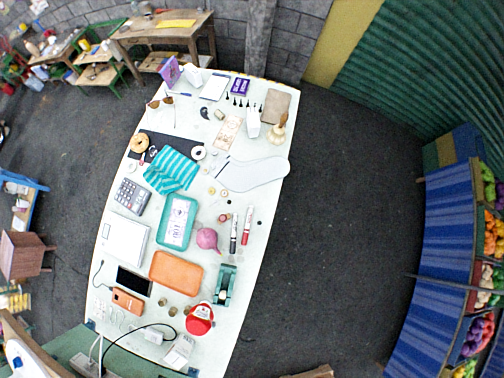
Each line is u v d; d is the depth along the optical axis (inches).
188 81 27.57
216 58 59.78
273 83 28.18
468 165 33.02
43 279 43.76
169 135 25.07
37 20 28.02
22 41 38.25
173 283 20.92
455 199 37.38
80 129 58.38
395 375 31.12
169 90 26.66
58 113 59.99
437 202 45.52
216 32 49.45
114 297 19.11
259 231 23.07
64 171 54.20
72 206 51.65
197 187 23.85
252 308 48.79
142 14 37.36
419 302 39.50
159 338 18.17
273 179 24.26
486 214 25.06
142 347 18.42
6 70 49.33
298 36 44.05
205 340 19.51
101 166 55.50
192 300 20.73
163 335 18.83
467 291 23.62
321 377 38.33
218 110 25.24
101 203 52.78
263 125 26.23
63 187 52.84
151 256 21.62
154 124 25.56
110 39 36.57
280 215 55.13
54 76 55.99
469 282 24.12
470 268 25.45
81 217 51.14
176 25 36.37
